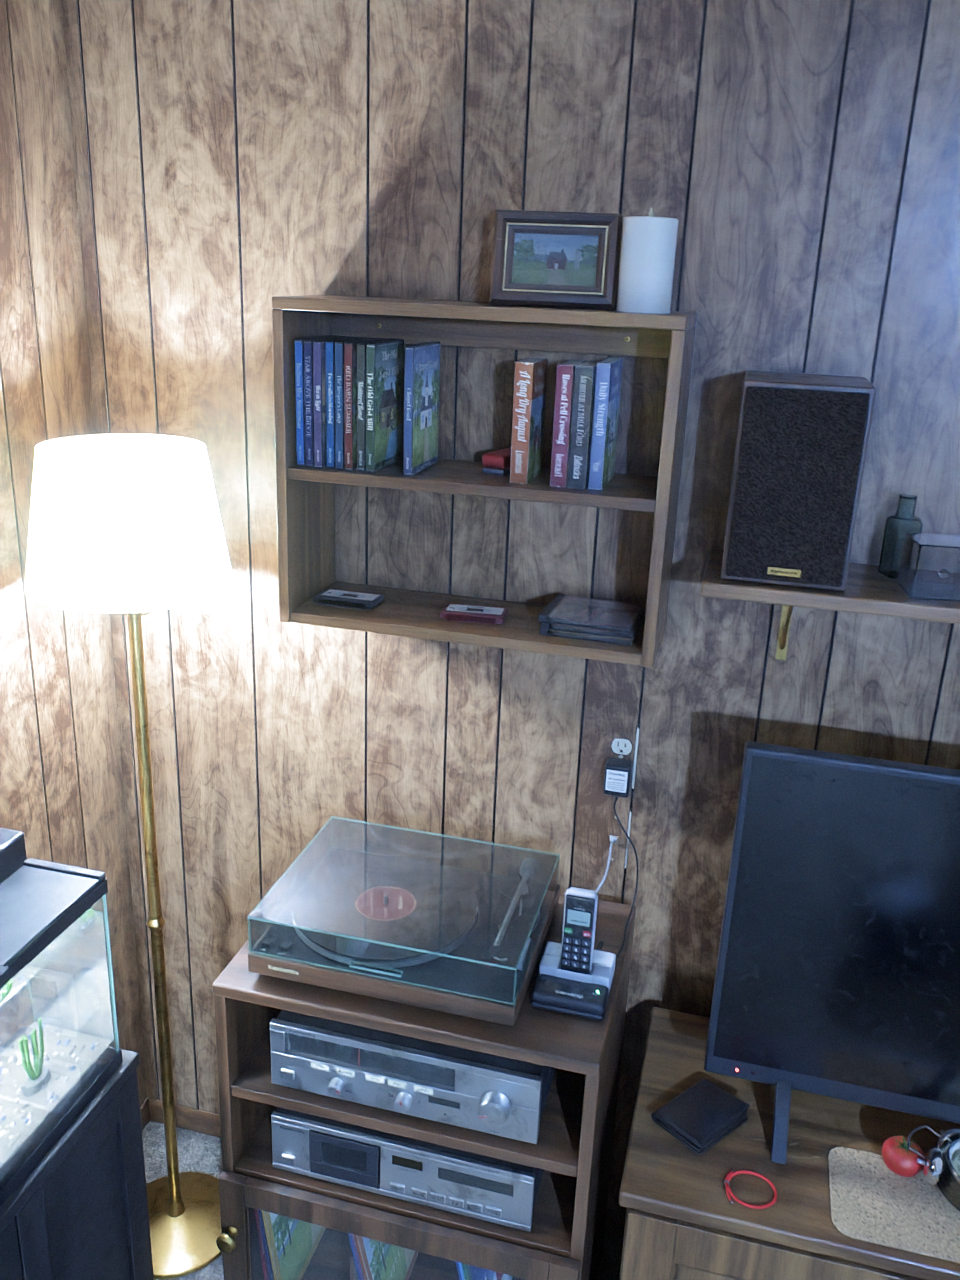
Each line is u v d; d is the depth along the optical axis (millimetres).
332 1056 1660
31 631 1813
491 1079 1579
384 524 1833
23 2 1619
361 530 1848
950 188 1468
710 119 1517
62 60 1720
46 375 1773
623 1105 2075
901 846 1494
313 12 1610
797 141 1498
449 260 1670
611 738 1846
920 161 1467
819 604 1481
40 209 1711
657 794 1856
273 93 1662
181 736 2077
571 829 1920
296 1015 1679
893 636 1671
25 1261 1383
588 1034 1559
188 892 2191
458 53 1576
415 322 1704
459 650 1869
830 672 1714
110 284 1828
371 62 1611
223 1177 1740
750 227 1547
